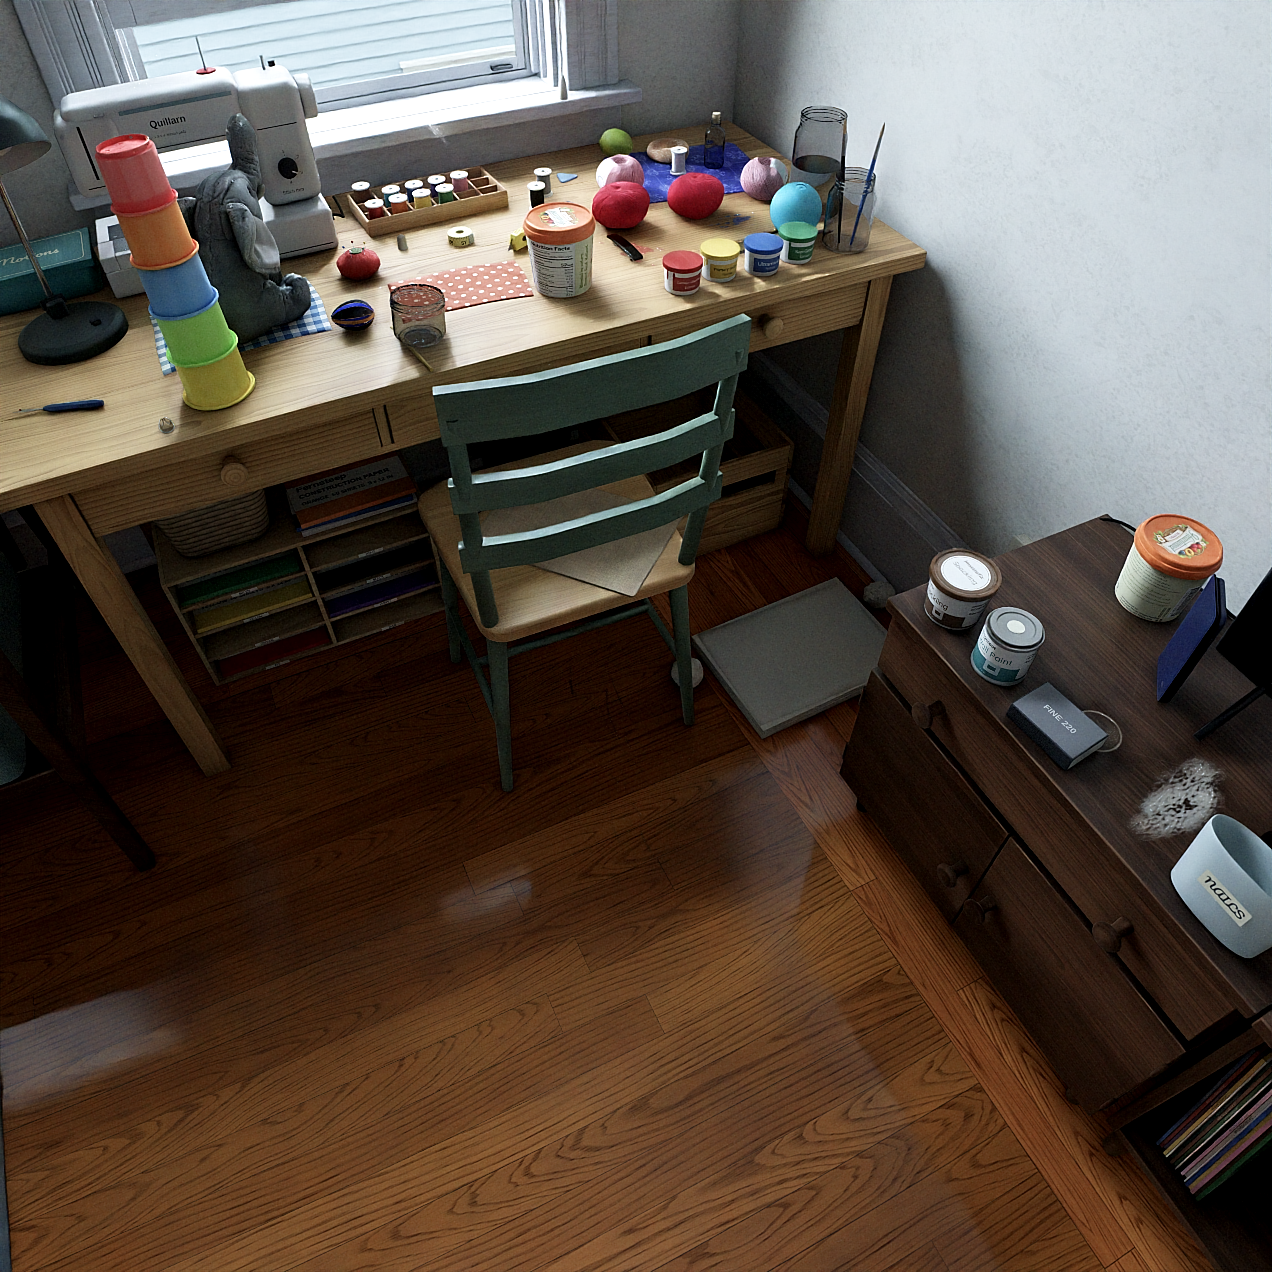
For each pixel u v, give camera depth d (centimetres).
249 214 124.3
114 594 135.7
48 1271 118.4
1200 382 119.7
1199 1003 96.0
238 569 175.3
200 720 161.3
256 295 130.9
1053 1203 124.2
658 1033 140.9
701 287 146.4
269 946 150.1
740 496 203.1
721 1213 124.3
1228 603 127.1
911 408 178.3
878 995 144.4
